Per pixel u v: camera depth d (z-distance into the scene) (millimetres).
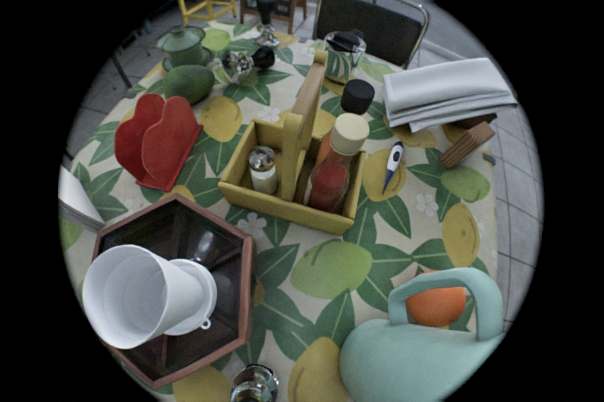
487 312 107
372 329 226
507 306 1011
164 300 212
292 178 213
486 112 324
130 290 169
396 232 327
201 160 346
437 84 355
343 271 297
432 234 331
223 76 431
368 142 392
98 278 136
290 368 244
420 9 553
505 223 1223
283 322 265
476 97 325
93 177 316
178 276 155
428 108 363
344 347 247
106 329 123
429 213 345
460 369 91
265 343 253
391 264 306
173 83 333
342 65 398
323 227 298
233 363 240
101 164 327
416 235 328
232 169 280
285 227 314
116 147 252
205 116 383
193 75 343
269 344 253
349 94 183
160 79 417
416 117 372
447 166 379
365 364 179
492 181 388
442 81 356
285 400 229
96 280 134
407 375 122
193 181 330
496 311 105
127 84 1352
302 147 309
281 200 263
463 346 109
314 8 2073
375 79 471
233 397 197
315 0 2170
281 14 1635
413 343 149
